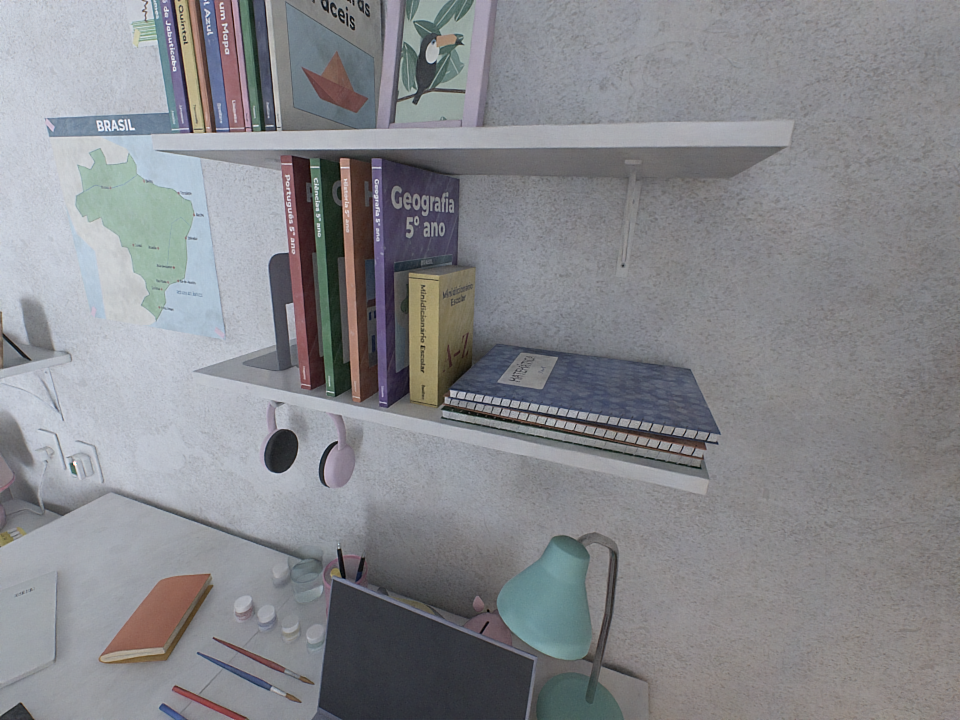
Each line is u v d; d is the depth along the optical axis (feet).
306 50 1.543
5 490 4.431
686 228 1.808
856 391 1.763
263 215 2.519
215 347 2.956
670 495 2.151
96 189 2.920
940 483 1.752
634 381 1.716
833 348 1.749
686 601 2.282
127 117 2.656
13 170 3.163
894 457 1.781
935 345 1.636
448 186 1.913
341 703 2.107
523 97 1.881
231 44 1.465
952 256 1.550
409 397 1.792
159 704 2.207
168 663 2.407
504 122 1.935
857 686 2.097
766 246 1.731
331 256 1.614
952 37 1.403
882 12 1.441
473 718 1.862
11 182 3.208
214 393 3.090
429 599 2.927
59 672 2.334
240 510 3.360
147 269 2.968
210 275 2.784
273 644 2.539
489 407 1.555
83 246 3.126
